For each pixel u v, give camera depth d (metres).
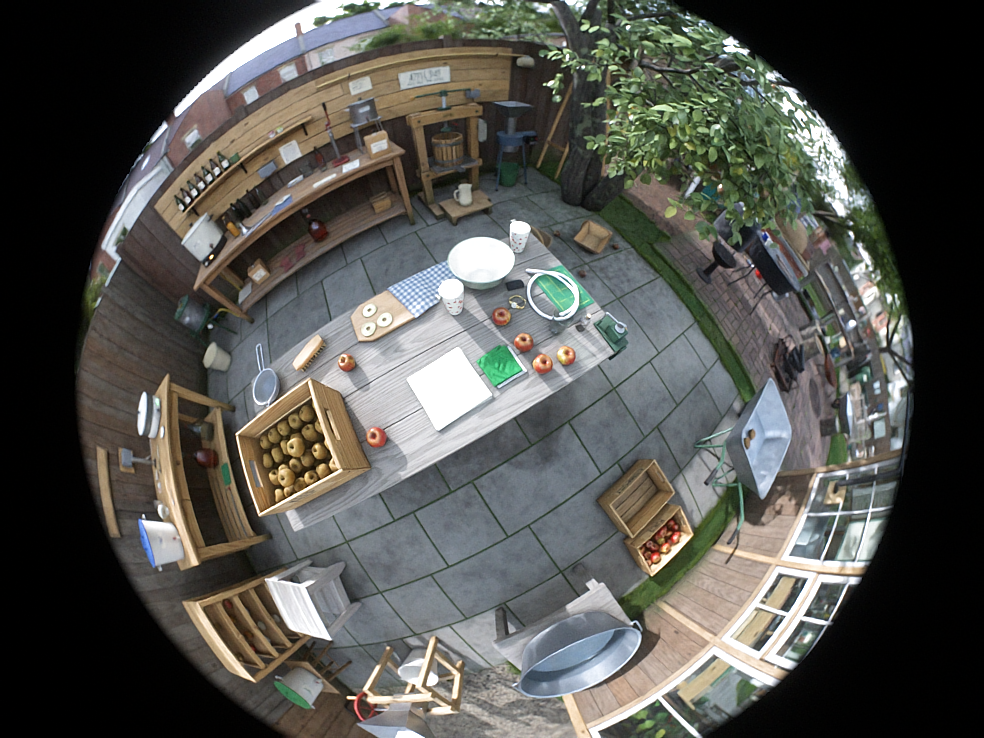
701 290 2.076
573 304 0.962
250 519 1.220
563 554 1.334
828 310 2.609
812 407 1.712
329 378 0.847
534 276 0.994
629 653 0.586
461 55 0.847
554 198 2.365
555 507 1.439
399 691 0.790
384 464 0.764
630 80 0.457
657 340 1.832
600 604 0.897
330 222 1.908
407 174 2.067
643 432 1.597
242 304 1.623
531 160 2.597
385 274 1.934
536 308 0.947
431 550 1.321
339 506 0.705
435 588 1.231
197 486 0.949
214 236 0.905
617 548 1.339
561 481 1.488
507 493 1.459
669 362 1.777
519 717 0.691
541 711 0.726
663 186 2.867
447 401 0.828
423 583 1.238
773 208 0.430
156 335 0.803
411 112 1.345
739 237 0.714
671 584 1.194
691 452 1.548
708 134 0.396
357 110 0.939
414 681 0.746
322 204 1.792
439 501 1.426
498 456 1.527
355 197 1.972
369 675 0.832
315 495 0.655
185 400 1.148
